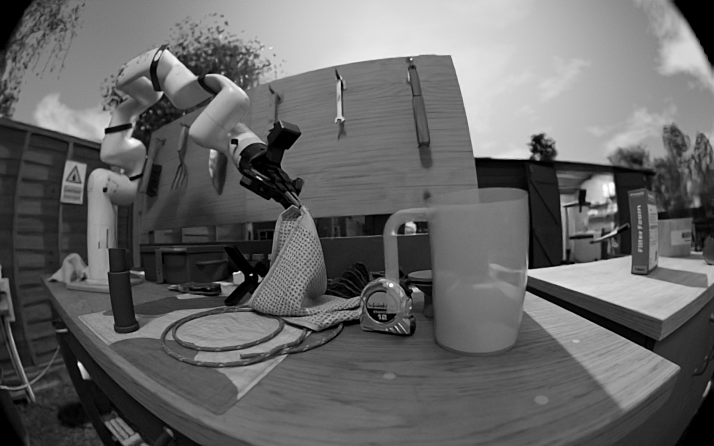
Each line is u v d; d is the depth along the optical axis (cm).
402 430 10.6
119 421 46.3
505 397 11.6
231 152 42.5
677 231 24.2
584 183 469.9
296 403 13.6
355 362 19.9
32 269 52.7
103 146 38.2
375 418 12.0
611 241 366.9
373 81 68.2
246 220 76.4
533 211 268.5
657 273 21.8
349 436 10.4
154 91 43.6
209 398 12.5
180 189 85.0
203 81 37.7
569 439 5.6
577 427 6.0
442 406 12.4
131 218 163.5
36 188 56.6
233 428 10.1
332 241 68.9
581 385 9.3
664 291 14.0
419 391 14.5
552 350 15.4
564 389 9.8
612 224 337.3
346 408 13.2
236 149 41.1
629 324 15.6
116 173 44.3
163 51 33.0
